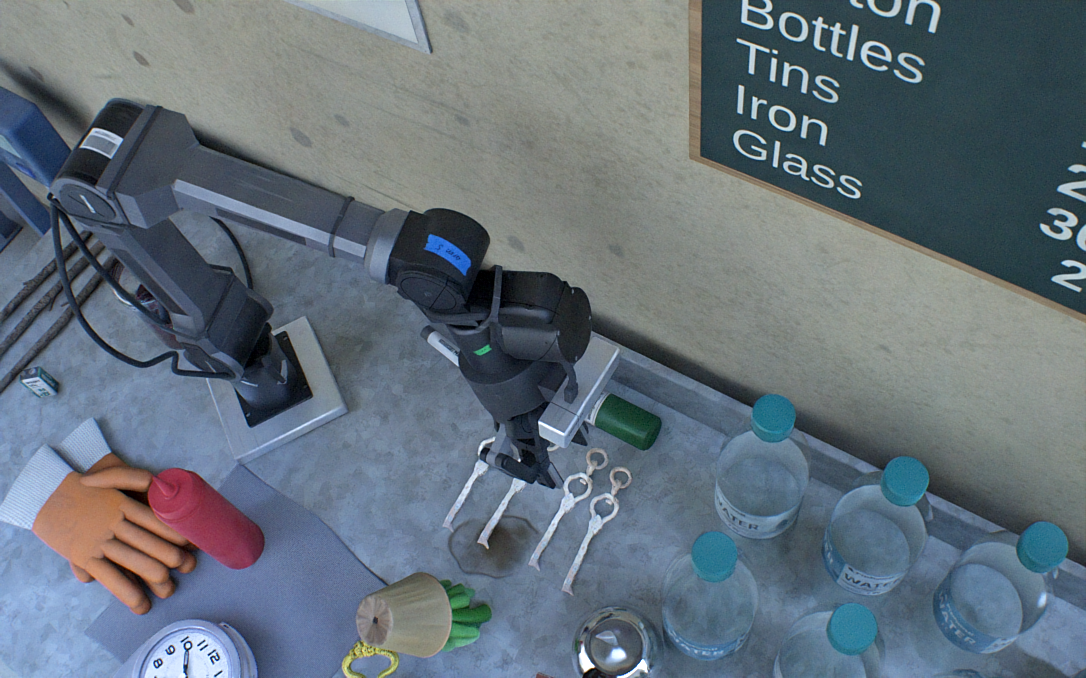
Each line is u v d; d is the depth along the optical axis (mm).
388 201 1134
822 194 689
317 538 1036
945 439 880
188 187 721
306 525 1045
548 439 798
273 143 1182
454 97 871
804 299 826
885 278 740
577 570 988
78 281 1245
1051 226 588
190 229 1265
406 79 891
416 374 1123
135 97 1318
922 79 554
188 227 1268
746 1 582
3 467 1121
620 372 1063
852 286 773
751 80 635
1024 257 623
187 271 903
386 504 1049
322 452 1087
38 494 1059
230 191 723
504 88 817
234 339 980
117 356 892
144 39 1141
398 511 1043
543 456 886
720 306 913
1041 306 665
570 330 755
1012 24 490
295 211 724
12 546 1069
